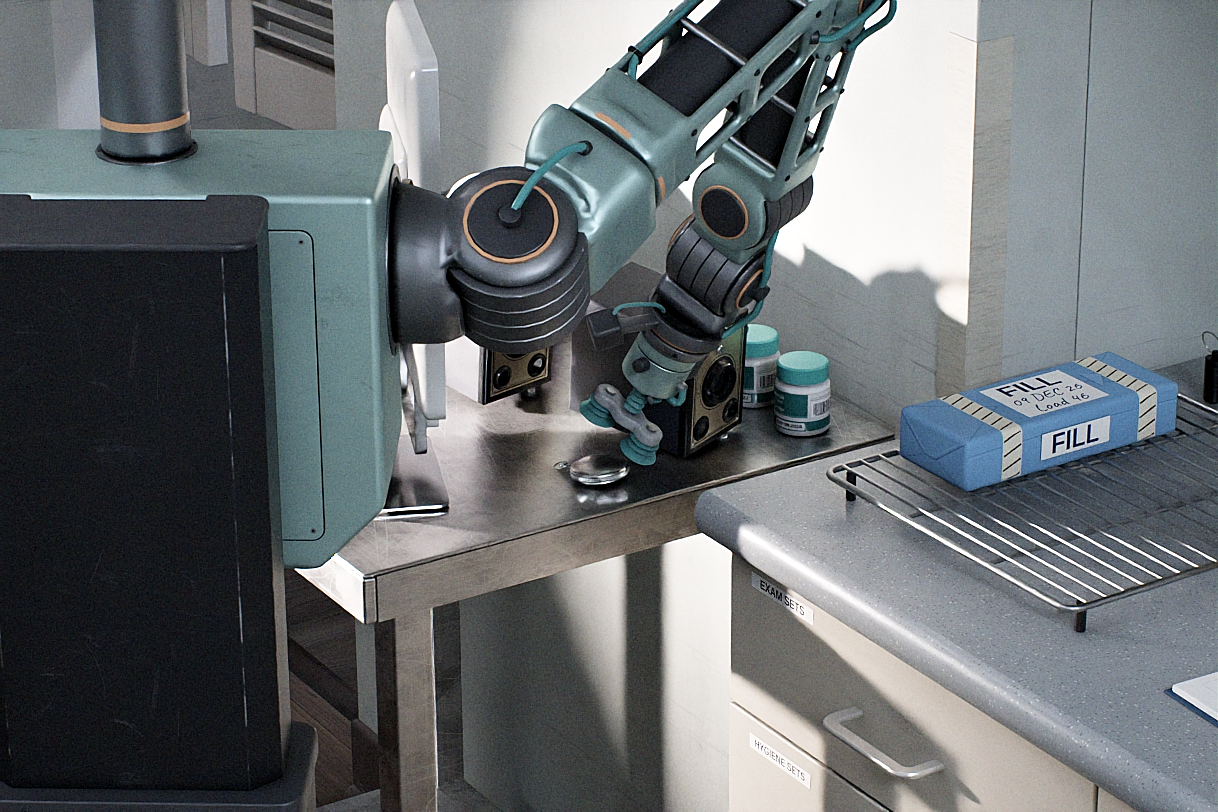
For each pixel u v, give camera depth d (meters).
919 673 2.613
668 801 3.539
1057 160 2.918
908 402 3.022
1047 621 2.576
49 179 2.301
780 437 2.995
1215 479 2.810
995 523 2.735
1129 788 2.378
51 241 2.164
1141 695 2.466
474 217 2.352
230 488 2.221
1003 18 2.835
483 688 3.844
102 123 2.335
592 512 2.855
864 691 2.683
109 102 2.320
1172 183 2.998
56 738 2.295
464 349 3.049
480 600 3.804
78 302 2.175
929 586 2.632
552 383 3.110
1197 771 2.364
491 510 2.860
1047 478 2.814
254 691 2.283
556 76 3.421
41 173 2.312
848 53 2.620
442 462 2.950
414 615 2.803
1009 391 2.795
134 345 2.185
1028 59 2.864
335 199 2.268
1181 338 3.066
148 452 2.213
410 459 2.945
